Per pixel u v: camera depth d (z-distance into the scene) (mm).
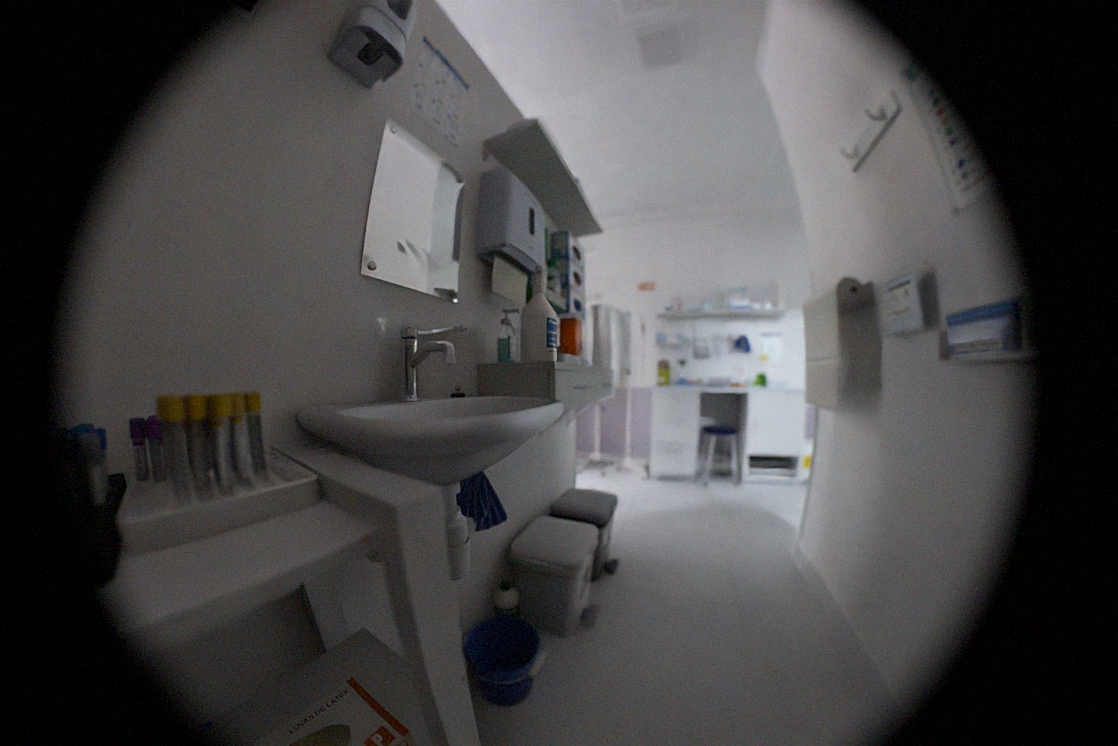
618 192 2511
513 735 483
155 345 196
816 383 892
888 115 365
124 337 163
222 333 270
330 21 277
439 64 542
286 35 228
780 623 738
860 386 742
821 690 444
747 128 1464
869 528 609
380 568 493
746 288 2257
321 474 245
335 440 306
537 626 872
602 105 1486
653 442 2403
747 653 656
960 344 305
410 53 456
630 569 1221
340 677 283
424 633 199
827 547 832
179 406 136
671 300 2713
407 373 525
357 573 445
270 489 194
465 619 721
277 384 344
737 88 1167
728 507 1769
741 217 2348
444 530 233
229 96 201
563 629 830
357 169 422
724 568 1132
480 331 812
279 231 323
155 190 164
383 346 524
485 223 752
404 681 303
